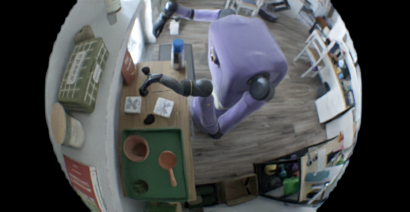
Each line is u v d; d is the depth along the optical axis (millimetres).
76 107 214
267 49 642
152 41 2004
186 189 641
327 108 1711
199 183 1384
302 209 542
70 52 266
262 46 649
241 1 2013
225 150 1570
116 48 326
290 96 2002
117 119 722
